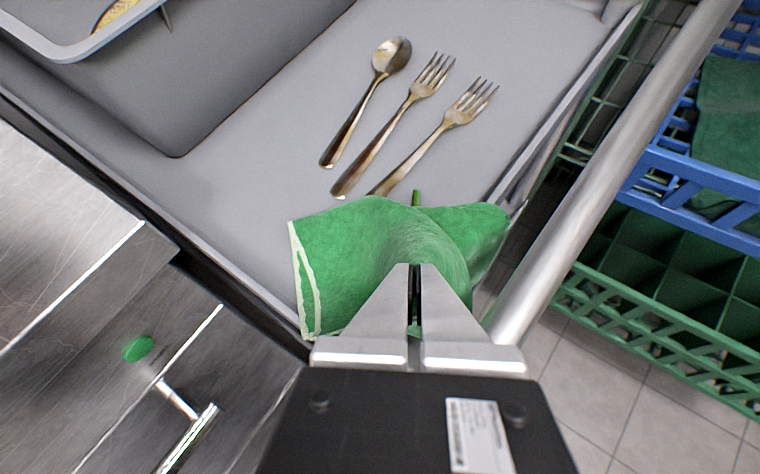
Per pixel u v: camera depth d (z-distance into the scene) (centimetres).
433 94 38.1
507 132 35.2
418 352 18.9
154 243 27.7
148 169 37.1
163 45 29.3
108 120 40.5
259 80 39.4
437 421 9.3
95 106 41.5
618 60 88.4
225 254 32.2
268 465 8.4
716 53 64.9
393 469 8.2
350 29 43.4
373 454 8.6
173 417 47.5
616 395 99.9
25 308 24.0
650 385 100.3
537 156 57.9
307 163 35.8
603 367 102.9
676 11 78.9
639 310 72.6
